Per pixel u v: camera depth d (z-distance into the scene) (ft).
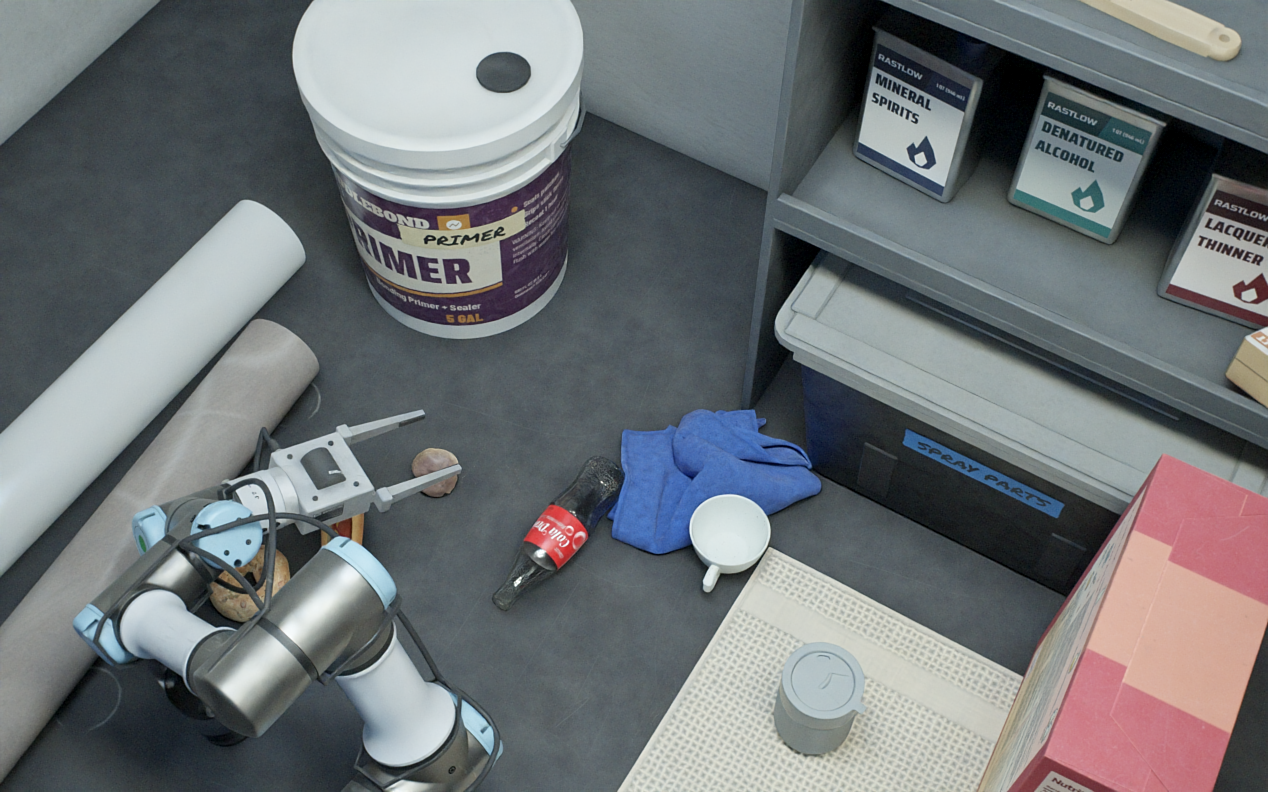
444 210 5.515
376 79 5.377
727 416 5.952
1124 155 4.656
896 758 5.296
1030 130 4.789
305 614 4.092
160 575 4.562
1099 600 4.254
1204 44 3.912
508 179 5.477
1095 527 5.100
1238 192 4.395
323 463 5.152
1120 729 3.936
